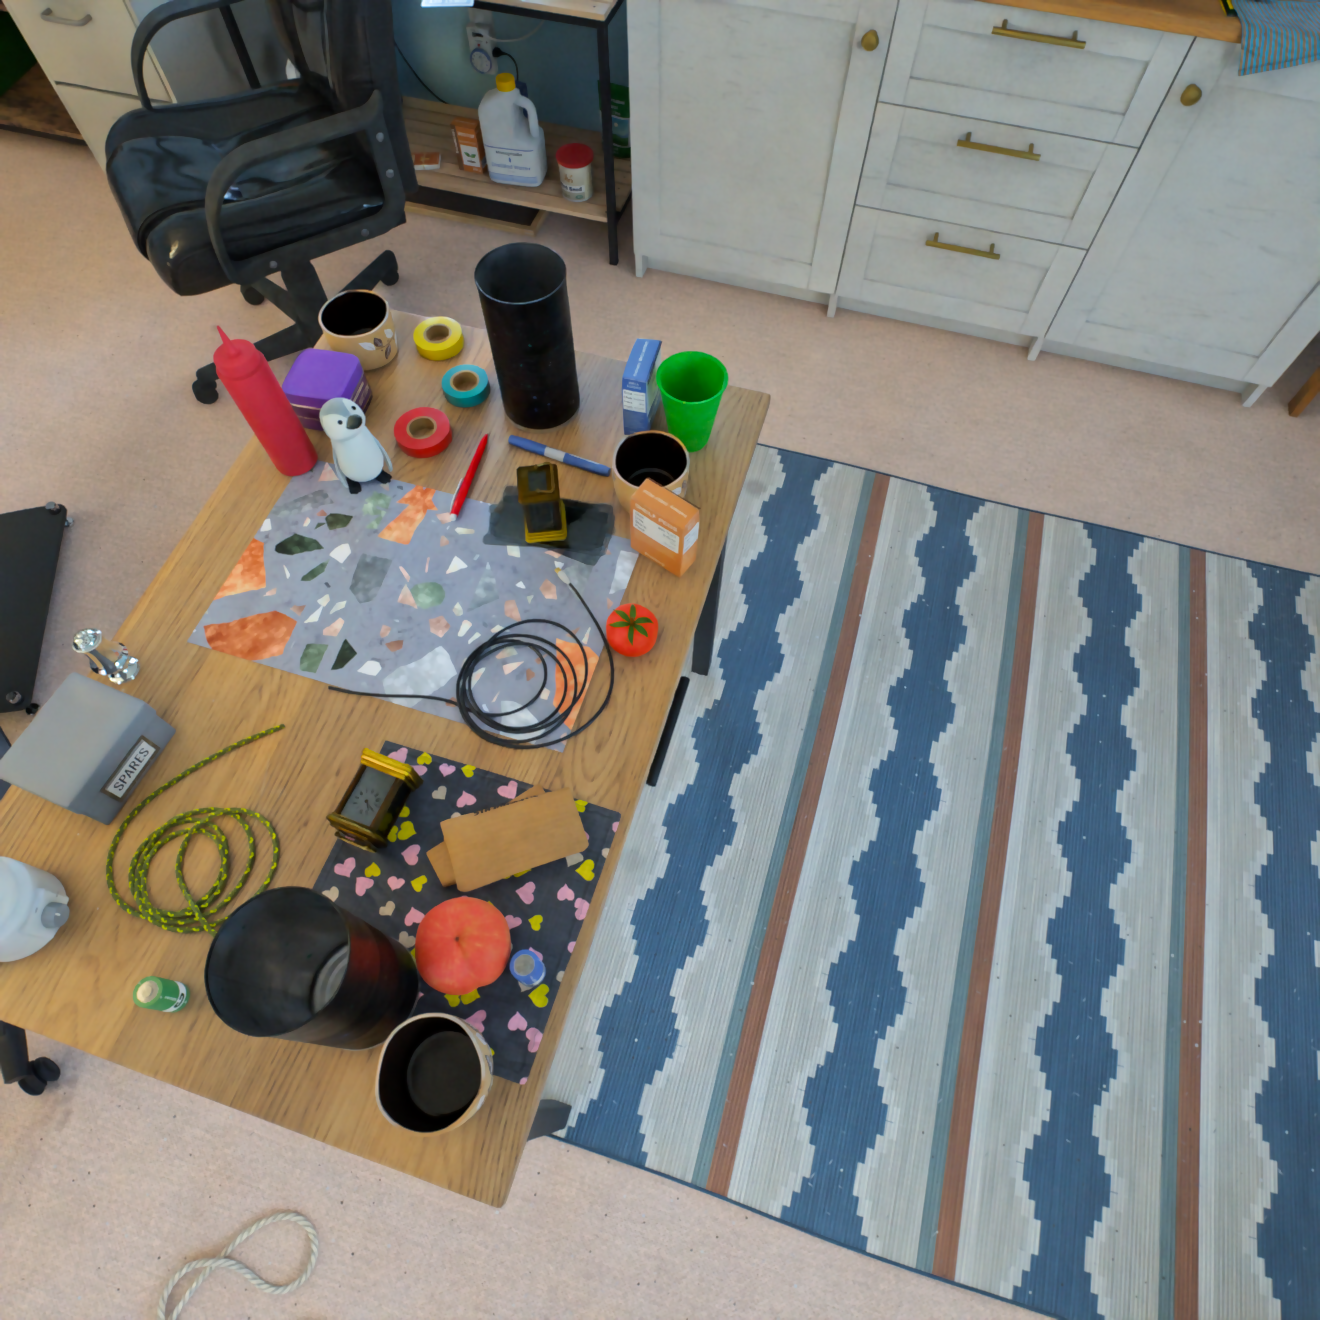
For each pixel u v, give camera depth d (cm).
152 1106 138.7
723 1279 128.1
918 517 194.1
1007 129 171.6
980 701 172.6
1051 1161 134.9
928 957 149.4
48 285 230.8
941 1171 134.3
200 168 169.3
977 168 180.6
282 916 66.3
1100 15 149.7
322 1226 131.1
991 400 211.6
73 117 221.3
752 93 181.1
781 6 164.7
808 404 210.8
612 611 95.7
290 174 172.0
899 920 152.4
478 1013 76.1
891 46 165.0
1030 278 198.1
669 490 91.4
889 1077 140.5
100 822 84.3
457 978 71.3
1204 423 208.3
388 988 68.5
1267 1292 126.9
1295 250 175.4
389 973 68.5
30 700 168.2
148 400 211.1
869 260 206.5
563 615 95.4
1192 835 159.7
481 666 92.4
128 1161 135.0
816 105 179.4
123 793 84.5
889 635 179.7
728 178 199.2
